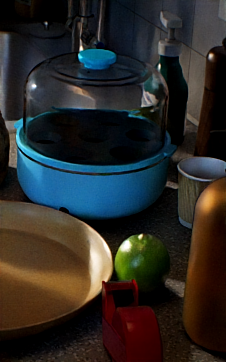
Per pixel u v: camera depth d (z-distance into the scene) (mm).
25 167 917
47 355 727
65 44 1512
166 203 979
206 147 992
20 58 1580
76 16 1375
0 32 1578
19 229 904
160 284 786
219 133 668
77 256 859
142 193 901
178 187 926
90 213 898
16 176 1033
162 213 958
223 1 1052
